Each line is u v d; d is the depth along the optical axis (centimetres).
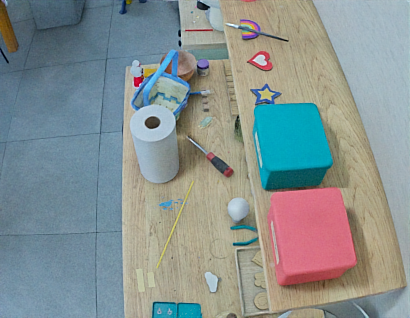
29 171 218.3
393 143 69.0
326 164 67.5
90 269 190.5
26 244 195.9
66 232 200.2
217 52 160.2
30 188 212.7
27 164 220.6
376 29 69.6
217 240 120.4
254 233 121.6
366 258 66.8
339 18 87.0
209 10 158.2
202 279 114.3
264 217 71.0
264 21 97.6
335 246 60.0
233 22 97.2
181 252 118.4
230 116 143.7
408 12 56.4
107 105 242.1
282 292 64.1
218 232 121.7
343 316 88.8
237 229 122.2
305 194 64.6
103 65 259.5
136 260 116.9
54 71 257.8
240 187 129.5
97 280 187.8
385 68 68.7
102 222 203.5
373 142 77.5
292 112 73.0
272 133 70.6
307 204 63.7
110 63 260.4
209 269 115.8
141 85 135.0
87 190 212.7
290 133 70.6
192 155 135.4
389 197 71.8
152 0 295.8
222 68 155.6
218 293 112.2
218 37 157.7
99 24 281.8
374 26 70.2
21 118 237.7
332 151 78.1
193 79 152.6
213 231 121.9
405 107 63.2
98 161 222.2
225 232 121.7
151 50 266.3
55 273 188.7
